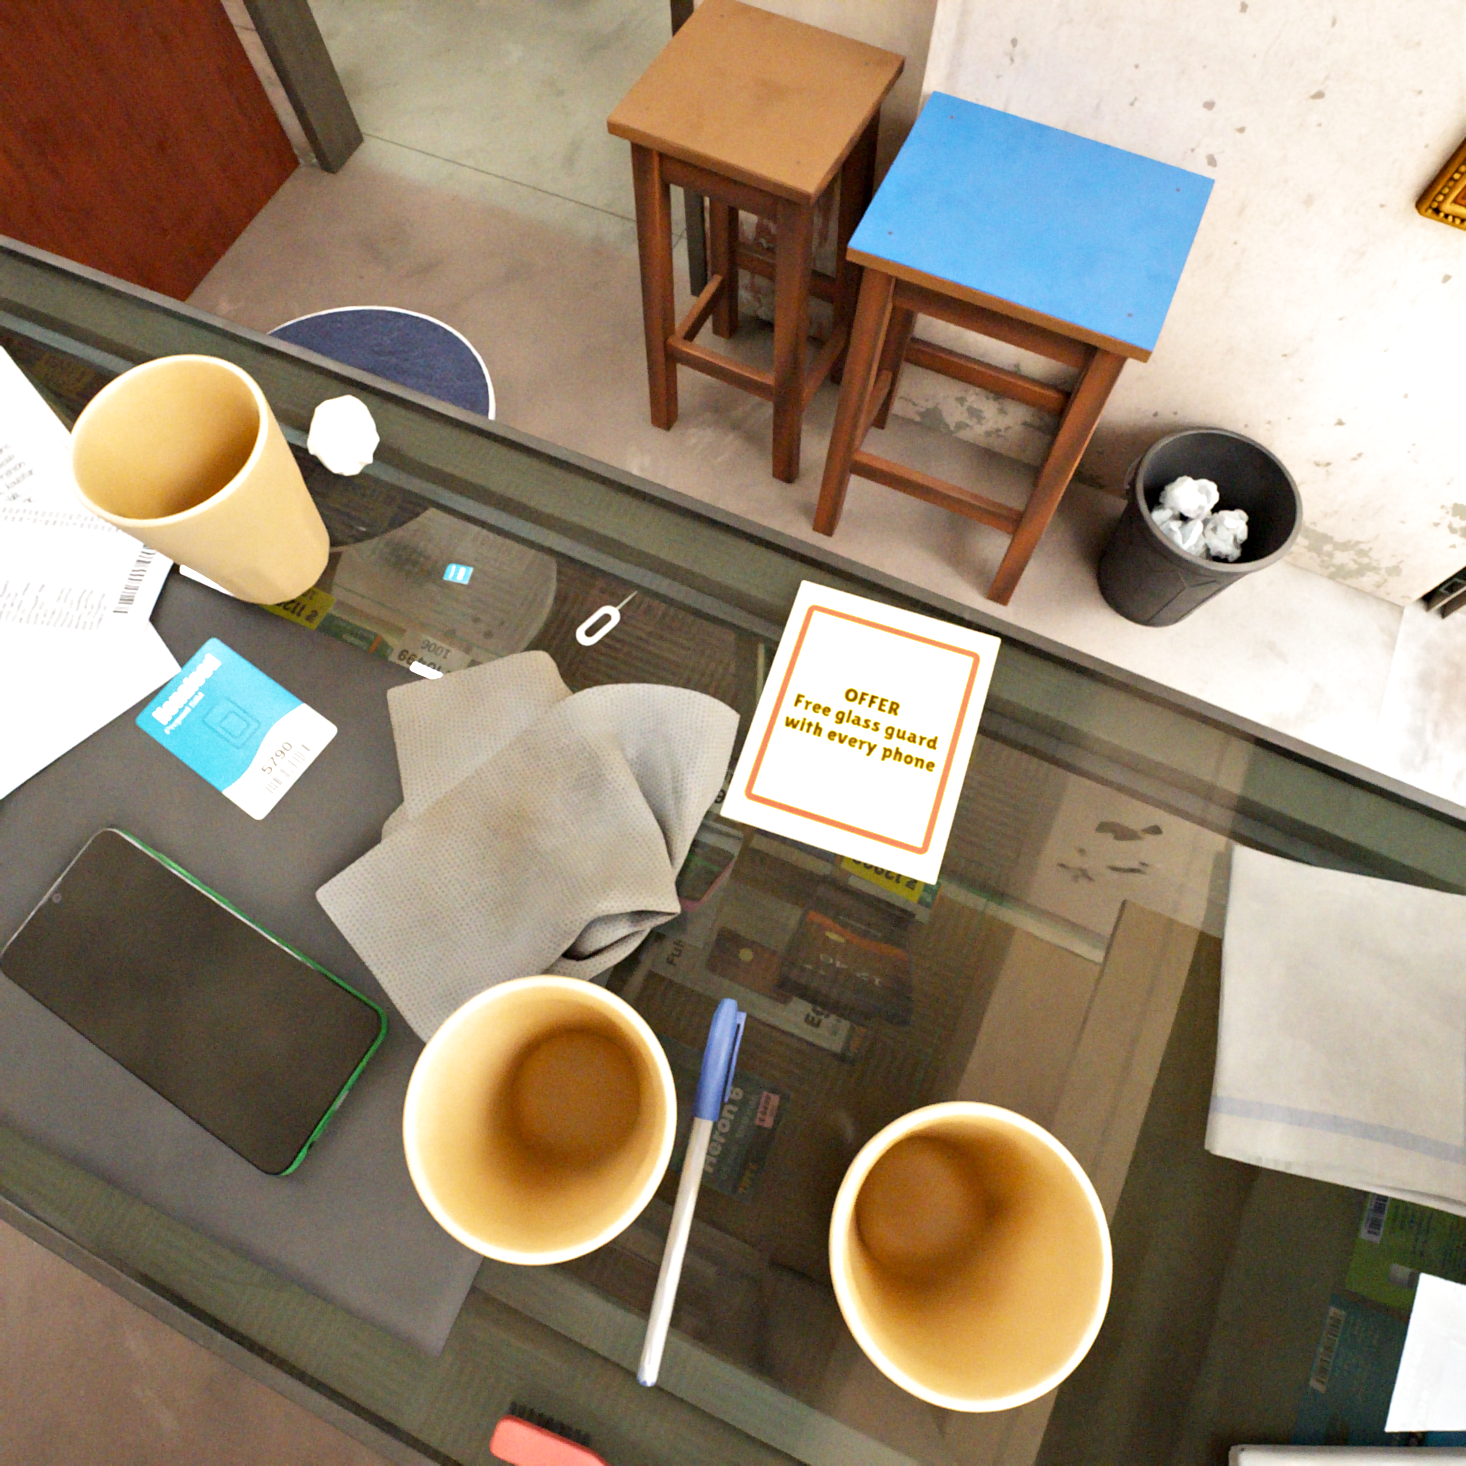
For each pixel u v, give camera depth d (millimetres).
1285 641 1457
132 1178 370
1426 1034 381
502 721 431
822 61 1096
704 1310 356
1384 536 1362
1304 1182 367
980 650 445
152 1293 359
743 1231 365
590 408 1619
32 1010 393
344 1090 375
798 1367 349
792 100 1074
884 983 396
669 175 1132
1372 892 399
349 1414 345
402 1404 346
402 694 438
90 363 512
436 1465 339
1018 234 988
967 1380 269
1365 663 1443
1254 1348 348
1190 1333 350
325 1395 347
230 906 400
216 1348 352
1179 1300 354
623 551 466
